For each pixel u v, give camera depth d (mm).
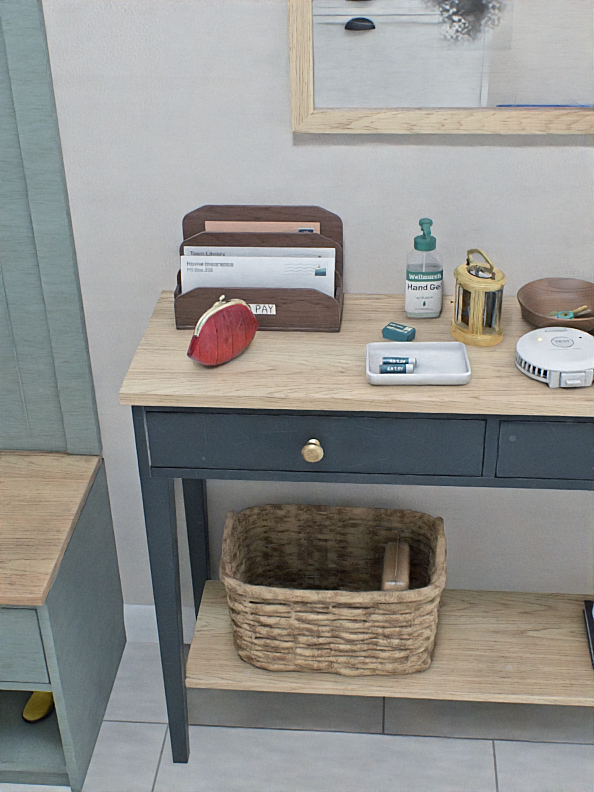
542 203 1779
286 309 1753
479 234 1815
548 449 1633
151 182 1817
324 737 2101
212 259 1759
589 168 1743
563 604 2120
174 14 1675
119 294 1928
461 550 2153
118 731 2125
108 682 2185
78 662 1967
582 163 1740
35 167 1795
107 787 2014
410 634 1920
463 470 1665
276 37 1680
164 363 1698
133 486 2140
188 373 1670
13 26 1681
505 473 1662
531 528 2112
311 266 1749
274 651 1964
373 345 1697
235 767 2046
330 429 1648
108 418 2064
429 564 2029
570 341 1640
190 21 1679
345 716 2143
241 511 2062
